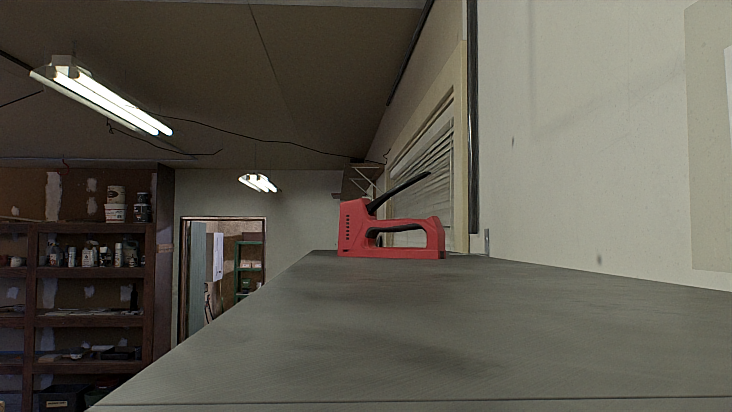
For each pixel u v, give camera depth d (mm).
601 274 526
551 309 277
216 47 2170
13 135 4135
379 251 886
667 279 486
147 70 2479
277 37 2058
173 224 6157
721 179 418
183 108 3227
